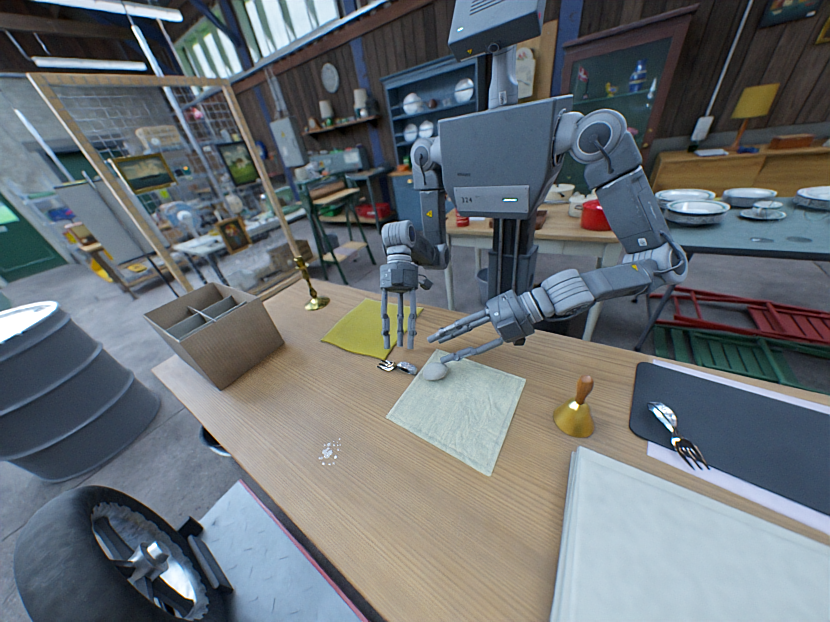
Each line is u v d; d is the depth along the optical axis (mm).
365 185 4788
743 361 1424
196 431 1672
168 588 751
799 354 1451
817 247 1021
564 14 2456
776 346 1513
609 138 544
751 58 2070
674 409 471
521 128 610
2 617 1067
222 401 666
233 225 2134
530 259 968
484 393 563
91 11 4765
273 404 632
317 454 512
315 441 535
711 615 275
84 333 1587
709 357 1477
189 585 834
